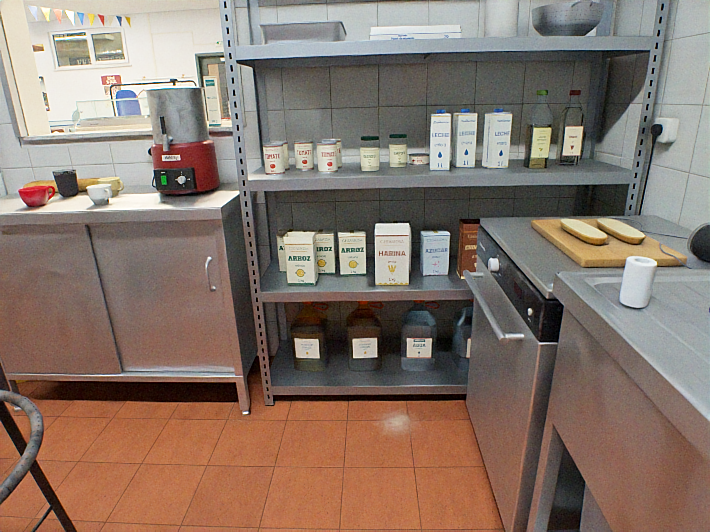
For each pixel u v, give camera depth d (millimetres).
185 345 1758
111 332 1733
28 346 1764
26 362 1792
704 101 1239
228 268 1610
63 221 1534
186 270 1646
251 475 1538
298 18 1737
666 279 813
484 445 1419
